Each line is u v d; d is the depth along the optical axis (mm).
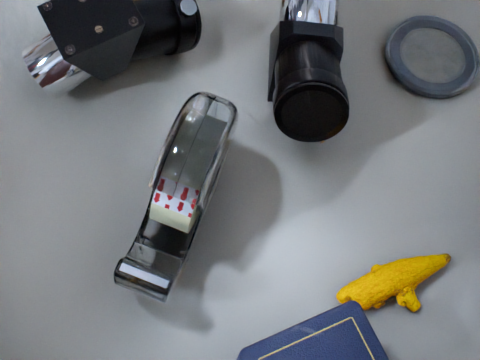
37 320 413
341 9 526
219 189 457
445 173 476
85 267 428
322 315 376
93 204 445
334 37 459
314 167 469
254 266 438
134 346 412
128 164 458
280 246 444
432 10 533
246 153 469
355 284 424
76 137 463
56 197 445
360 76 503
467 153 484
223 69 495
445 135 489
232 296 429
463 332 432
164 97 481
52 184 448
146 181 455
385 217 459
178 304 424
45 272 425
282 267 439
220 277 433
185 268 433
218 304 426
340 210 458
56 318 414
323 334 371
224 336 418
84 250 432
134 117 473
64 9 443
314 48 453
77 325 414
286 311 428
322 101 433
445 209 465
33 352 406
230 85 490
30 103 471
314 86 427
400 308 435
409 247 452
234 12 516
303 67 440
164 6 465
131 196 450
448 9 535
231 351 415
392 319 432
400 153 480
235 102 485
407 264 432
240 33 509
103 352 409
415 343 427
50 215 440
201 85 488
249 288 432
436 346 427
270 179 463
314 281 437
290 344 368
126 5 444
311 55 447
